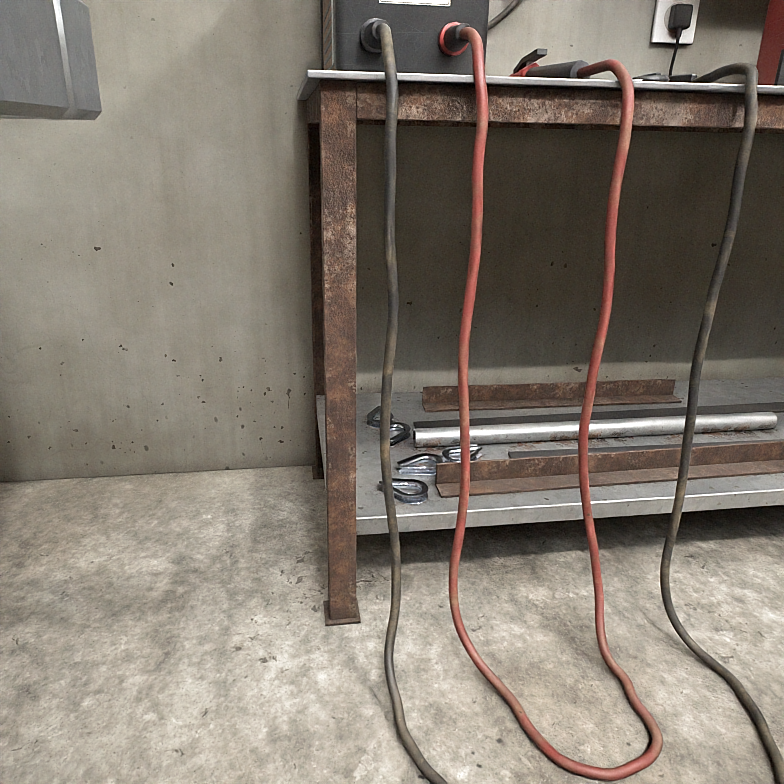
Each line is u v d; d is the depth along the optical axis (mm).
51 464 1362
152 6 1094
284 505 1299
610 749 794
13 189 1163
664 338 1473
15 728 806
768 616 1022
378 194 1262
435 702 855
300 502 1311
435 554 1157
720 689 884
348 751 785
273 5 1120
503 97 752
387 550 1165
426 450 1140
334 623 983
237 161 1202
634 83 754
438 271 1336
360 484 1025
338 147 745
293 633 968
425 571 1111
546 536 1215
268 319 1319
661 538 1216
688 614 1023
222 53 1135
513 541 1198
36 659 911
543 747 783
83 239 1211
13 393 1296
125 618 991
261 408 1387
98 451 1367
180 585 1065
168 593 1046
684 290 1437
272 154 1207
